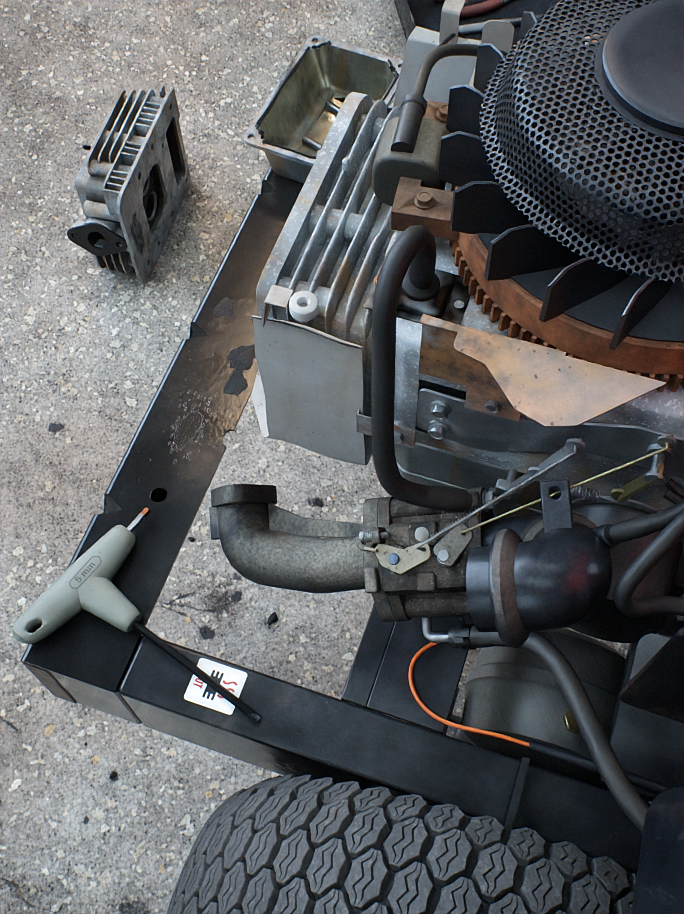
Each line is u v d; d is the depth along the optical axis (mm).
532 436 603
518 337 566
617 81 481
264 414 745
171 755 1022
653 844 502
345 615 1088
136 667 728
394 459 591
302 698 715
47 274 1307
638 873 510
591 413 496
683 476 586
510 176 508
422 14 1516
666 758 680
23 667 1067
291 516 694
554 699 758
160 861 976
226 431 817
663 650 407
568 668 606
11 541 1134
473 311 575
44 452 1186
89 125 1427
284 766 748
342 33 1506
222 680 722
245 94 1451
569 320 516
